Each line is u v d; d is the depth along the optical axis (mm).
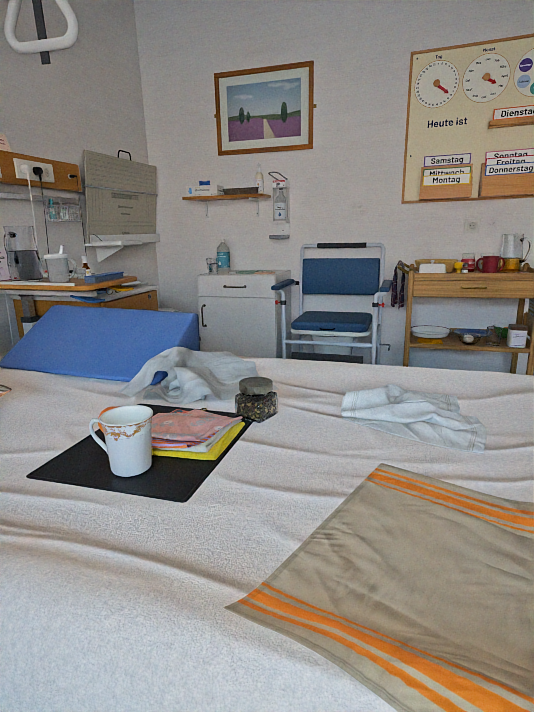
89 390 1141
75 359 1238
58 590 472
